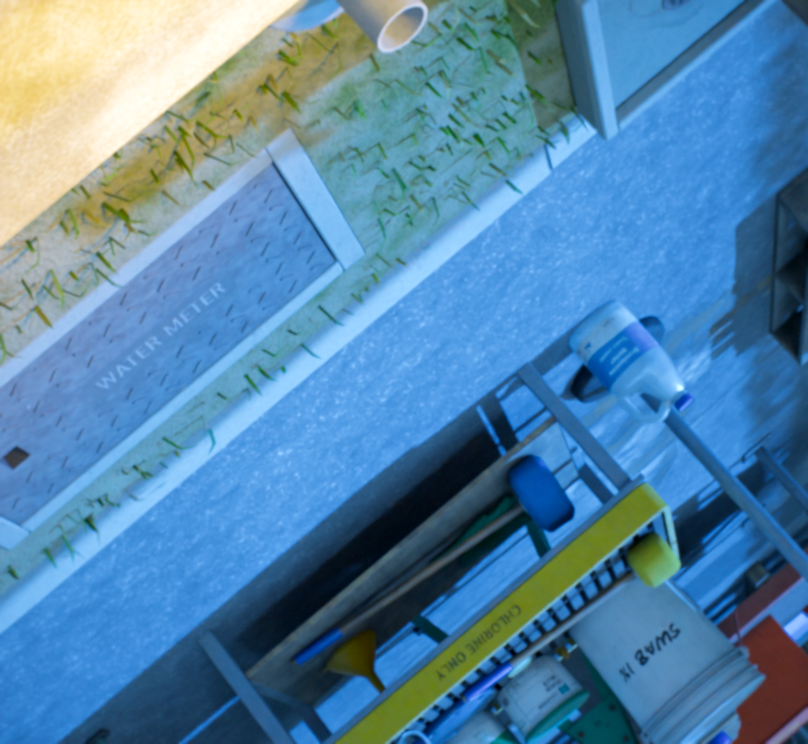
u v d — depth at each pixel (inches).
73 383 87.12
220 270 88.22
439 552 159.40
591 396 167.96
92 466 95.88
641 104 100.19
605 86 94.54
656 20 94.76
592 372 155.06
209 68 19.70
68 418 89.69
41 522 96.93
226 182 81.60
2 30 16.84
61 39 17.54
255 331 96.30
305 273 95.04
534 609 145.55
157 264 83.48
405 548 150.90
